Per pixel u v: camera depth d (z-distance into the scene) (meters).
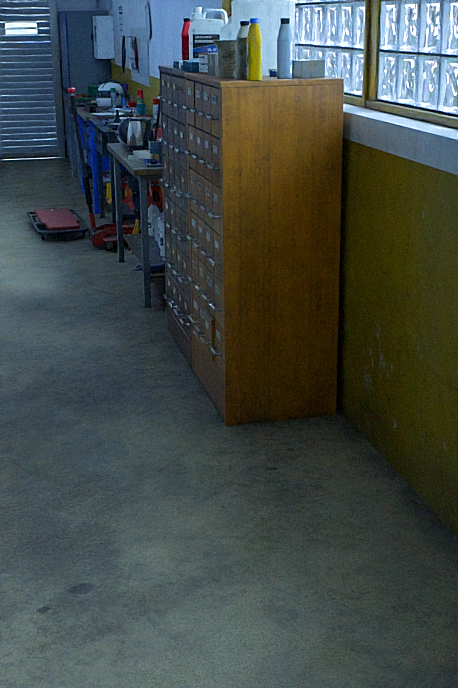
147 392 4.829
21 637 2.927
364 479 3.896
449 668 2.766
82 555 3.369
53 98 12.819
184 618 3.009
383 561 3.310
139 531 3.522
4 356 5.371
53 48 12.611
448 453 3.468
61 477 3.944
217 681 2.722
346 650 2.849
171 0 7.773
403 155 3.640
